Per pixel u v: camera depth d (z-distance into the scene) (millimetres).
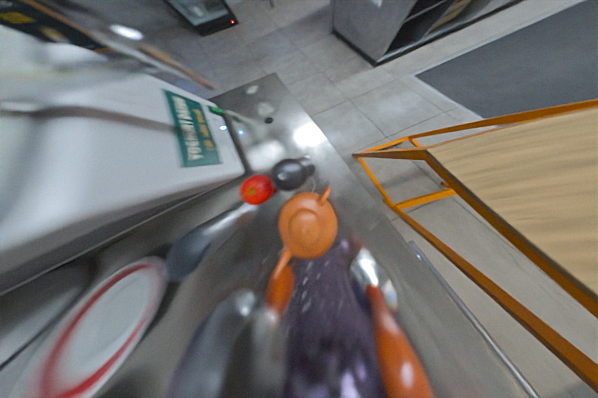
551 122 282
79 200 124
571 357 346
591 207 239
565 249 226
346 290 236
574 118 282
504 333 799
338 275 242
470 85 1253
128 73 135
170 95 263
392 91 1325
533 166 259
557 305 815
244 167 329
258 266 258
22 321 288
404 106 1249
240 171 292
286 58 1697
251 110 393
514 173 257
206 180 213
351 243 252
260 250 265
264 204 292
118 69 131
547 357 783
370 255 244
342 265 244
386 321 181
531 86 1192
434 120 1167
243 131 369
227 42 1962
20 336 282
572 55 1253
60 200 121
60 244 161
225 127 352
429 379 213
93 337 263
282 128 357
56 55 191
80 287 284
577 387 767
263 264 258
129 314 264
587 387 766
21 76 125
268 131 359
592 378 331
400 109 1242
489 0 1249
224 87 1633
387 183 1026
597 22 1336
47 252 166
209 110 334
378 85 1372
